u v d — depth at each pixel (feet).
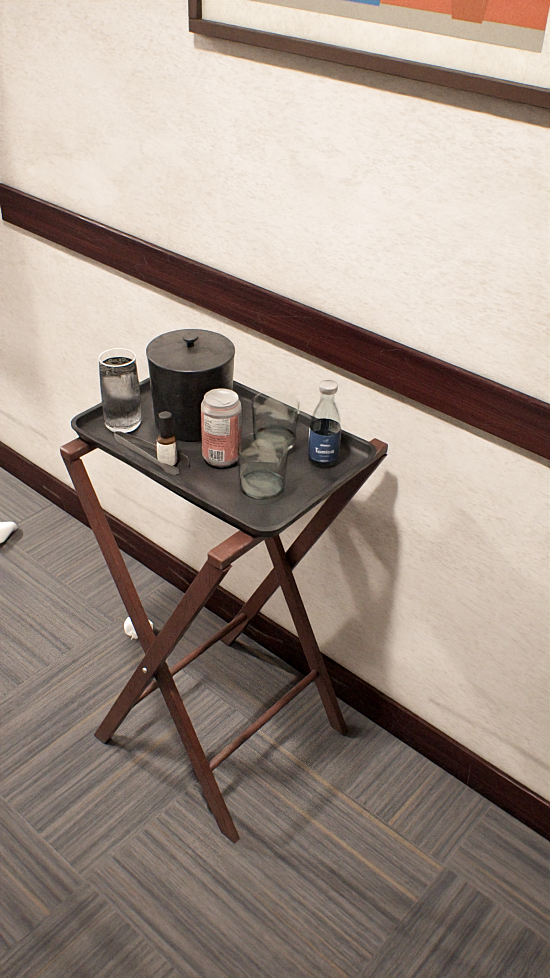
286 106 4.795
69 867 5.751
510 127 4.012
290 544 6.513
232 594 7.334
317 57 4.435
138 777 6.304
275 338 5.590
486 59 3.906
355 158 4.648
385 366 5.084
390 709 6.519
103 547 5.272
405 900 5.630
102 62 5.597
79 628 7.434
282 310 5.439
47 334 7.494
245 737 6.005
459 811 6.148
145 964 5.275
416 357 4.904
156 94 5.405
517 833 6.022
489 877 5.765
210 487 4.773
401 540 5.702
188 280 5.902
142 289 6.352
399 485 5.496
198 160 5.416
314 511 6.160
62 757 6.420
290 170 4.973
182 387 4.873
